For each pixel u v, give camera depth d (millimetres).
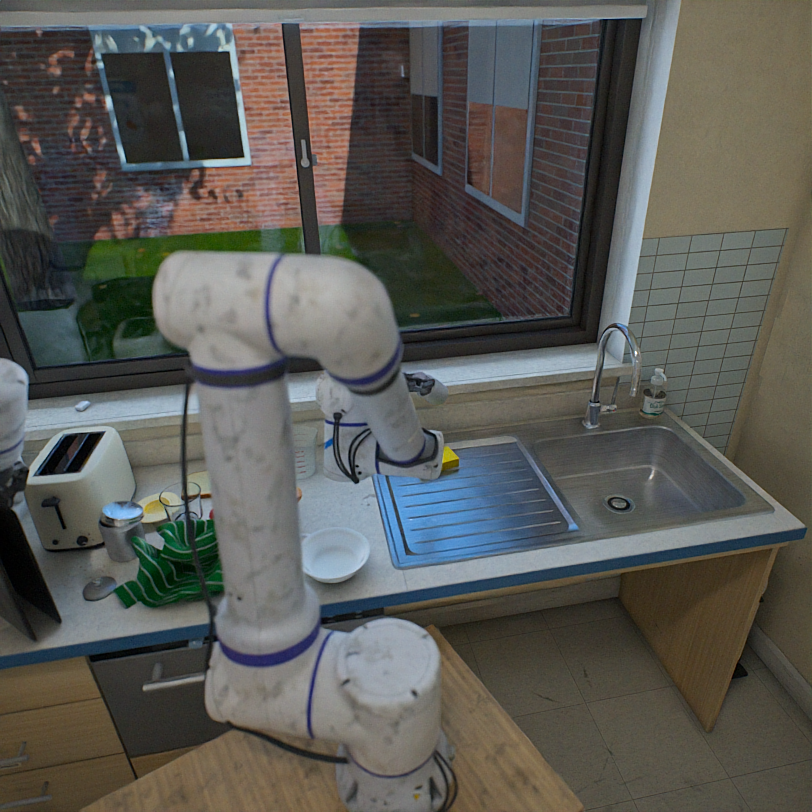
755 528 1413
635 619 2242
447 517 1480
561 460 1807
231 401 734
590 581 2309
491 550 1365
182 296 694
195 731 1400
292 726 902
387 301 713
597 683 2033
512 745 1072
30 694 1251
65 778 1393
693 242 1706
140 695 1311
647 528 1416
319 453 1735
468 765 1043
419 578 1299
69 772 1386
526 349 1962
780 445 1919
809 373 1777
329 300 664
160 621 1212
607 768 1786
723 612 1727
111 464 1441
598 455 1825
